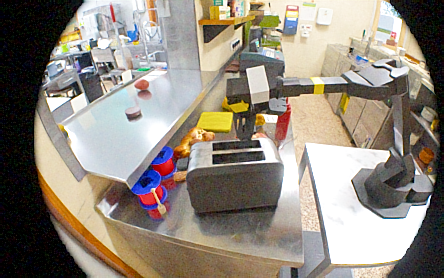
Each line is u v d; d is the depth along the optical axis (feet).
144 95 2.750
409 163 1.348
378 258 1.232
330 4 10.239
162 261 2.199
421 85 4.171
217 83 4.680
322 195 1.772
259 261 1.492
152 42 12.932
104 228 1.717
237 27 6.518
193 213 1.743
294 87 1.143
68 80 6.900
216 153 1.588
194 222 1.667
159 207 1.692
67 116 4.335
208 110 3.471
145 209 1.759
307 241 3.259
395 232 1.391
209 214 1.737
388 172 1.542
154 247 1.870
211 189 1.526
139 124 2.063
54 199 1.133
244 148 1.790
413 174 1.364
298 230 1.601
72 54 13.058
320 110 9.761
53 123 1.123
